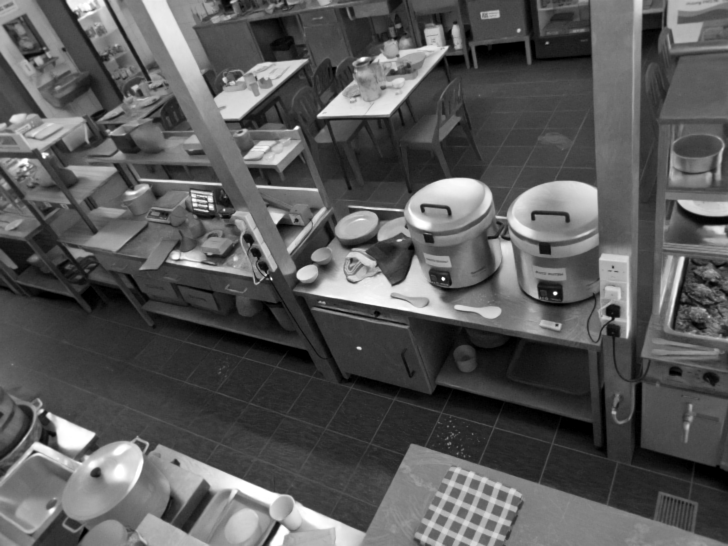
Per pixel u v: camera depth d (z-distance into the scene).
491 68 6.254
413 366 2.926
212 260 3.308
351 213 3.310
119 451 1.991
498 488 1.089
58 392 4.181
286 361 3.749
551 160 4.611
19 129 3.941
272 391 3.583
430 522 1.081
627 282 1.859
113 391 4.015
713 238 1.902
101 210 4.642
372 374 3.194
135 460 1.950
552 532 1.017
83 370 4.292
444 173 4.593
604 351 2.179
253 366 3.801
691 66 1.801
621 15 1.362
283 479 3.078
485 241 2.478
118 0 9.809
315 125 6.258
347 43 6.938
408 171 4.802
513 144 4.957
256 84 5.416
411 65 4.615
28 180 7.788
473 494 1.099
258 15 7.323
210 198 3.643
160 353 4.184
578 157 4.535
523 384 2.826
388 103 4.493
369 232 3.055
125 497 1.857
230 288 3.299
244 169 2.589
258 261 2.857
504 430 2.925
